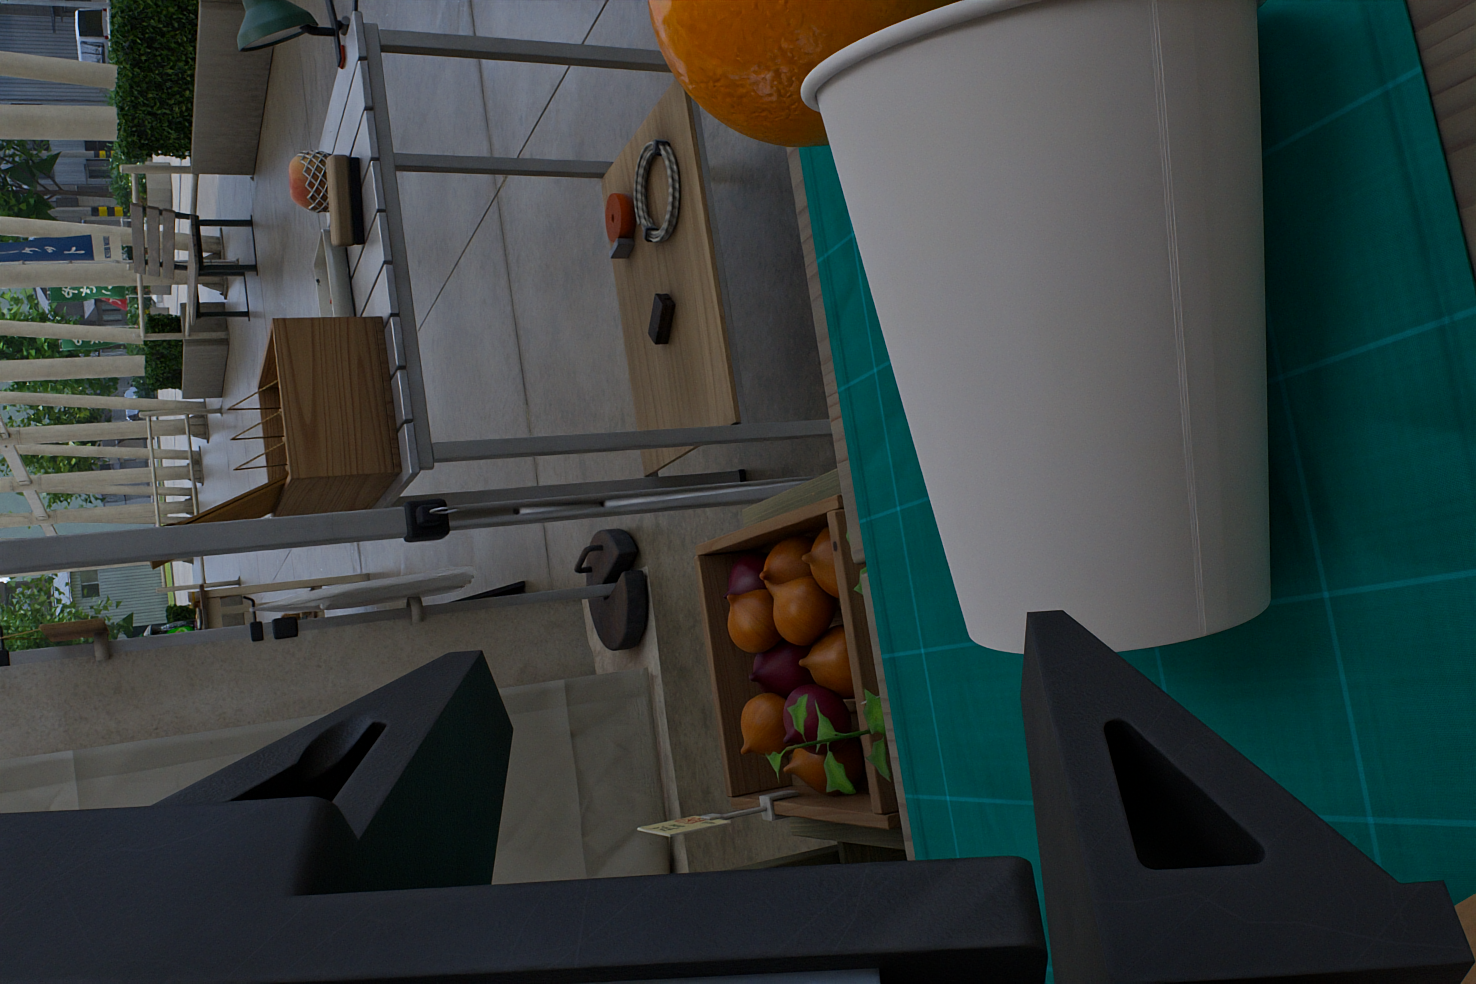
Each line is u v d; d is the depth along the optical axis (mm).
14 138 8813
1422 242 222
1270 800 123
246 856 101
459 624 2507
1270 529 259
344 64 1668
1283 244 249
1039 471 227
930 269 228
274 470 1778
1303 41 240
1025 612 238
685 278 1830
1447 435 221
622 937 92
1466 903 215
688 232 1805
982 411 230
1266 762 265
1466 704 222
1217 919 114
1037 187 213
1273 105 248
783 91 308
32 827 105
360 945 94
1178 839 133
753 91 310
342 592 2373
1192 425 222
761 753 1171
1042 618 143
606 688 2546
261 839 102
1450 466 221
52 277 11563
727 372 1728
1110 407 220
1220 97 215
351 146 1673
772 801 1179
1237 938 113
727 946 91
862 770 1155
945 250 224
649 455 2025
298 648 2386
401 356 1533
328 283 1888
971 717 360
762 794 1249
